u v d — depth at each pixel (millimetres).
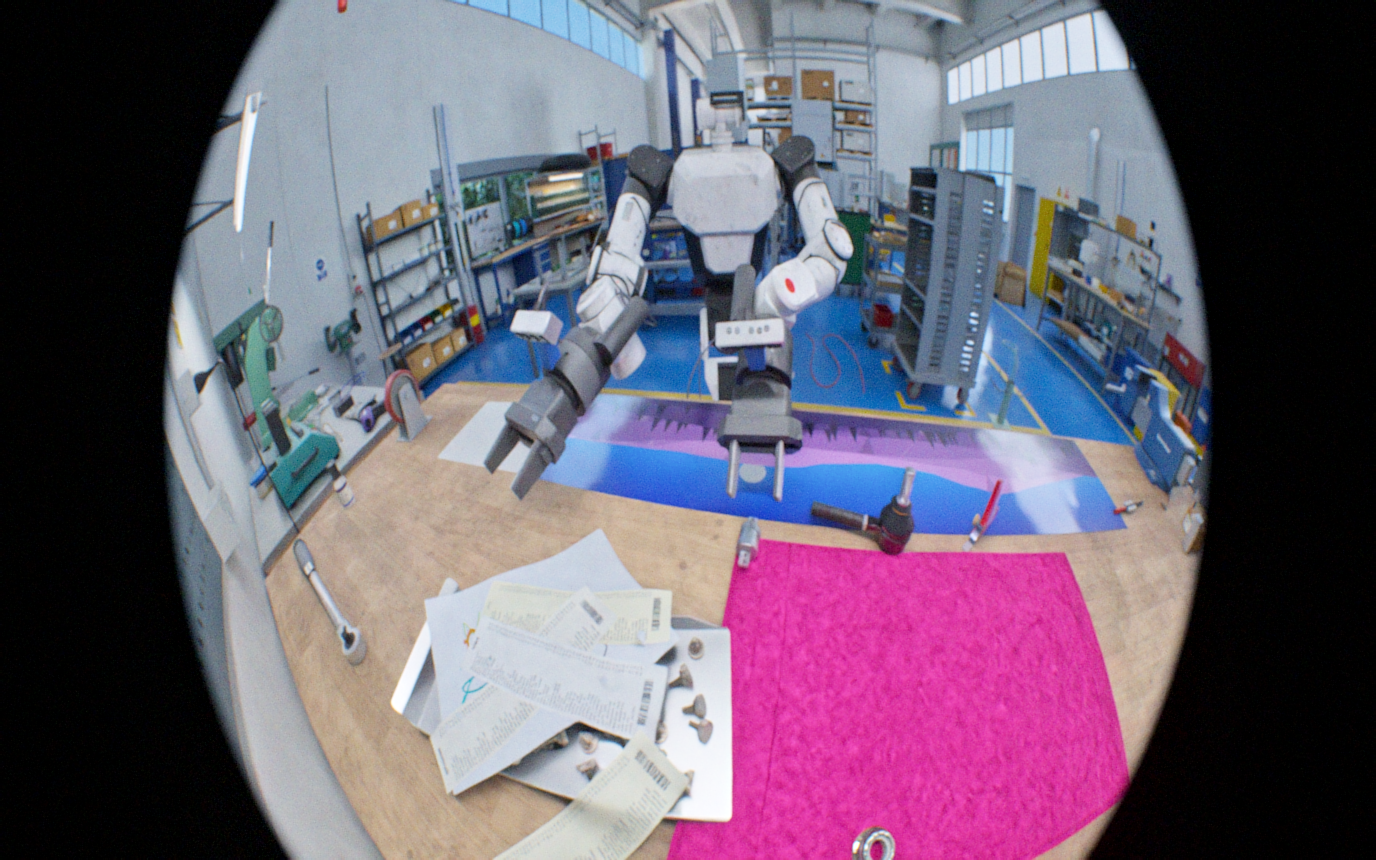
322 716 204
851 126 8584
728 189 736
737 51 8474
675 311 3700
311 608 322
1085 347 2389
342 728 207
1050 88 3053
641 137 9707
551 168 5272
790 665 311
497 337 4442
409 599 379
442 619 327
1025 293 4093
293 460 522
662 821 214
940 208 1656
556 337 397
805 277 522
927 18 6806
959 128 7901
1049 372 2449
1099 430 1612
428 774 212
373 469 637
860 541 417
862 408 2301
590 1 5763
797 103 5322
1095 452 409
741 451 495
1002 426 1919
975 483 447
